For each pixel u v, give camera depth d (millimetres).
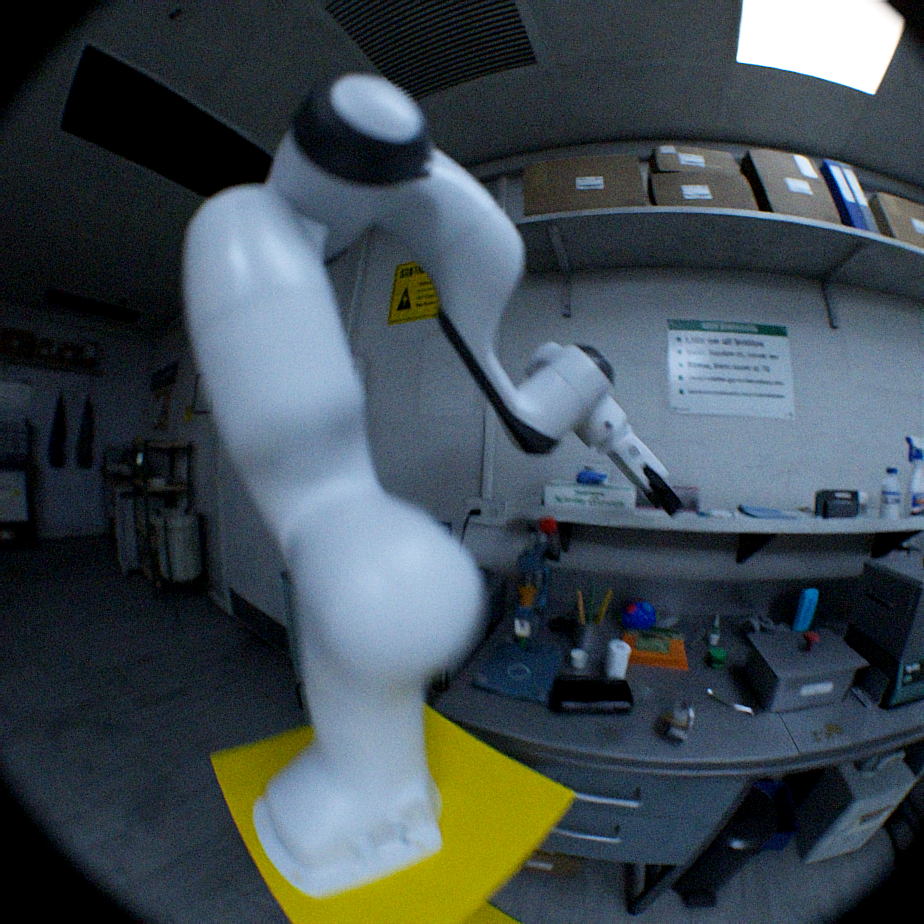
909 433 542
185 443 2143
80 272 1199
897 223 358
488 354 373
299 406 173
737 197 586
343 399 200
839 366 672
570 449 1009
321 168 157
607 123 846
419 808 198
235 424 163
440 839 190
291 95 668
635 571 913
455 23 483
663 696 471
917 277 404
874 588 352
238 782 197
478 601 180
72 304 1548
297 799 165
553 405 425
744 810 360
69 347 1716
